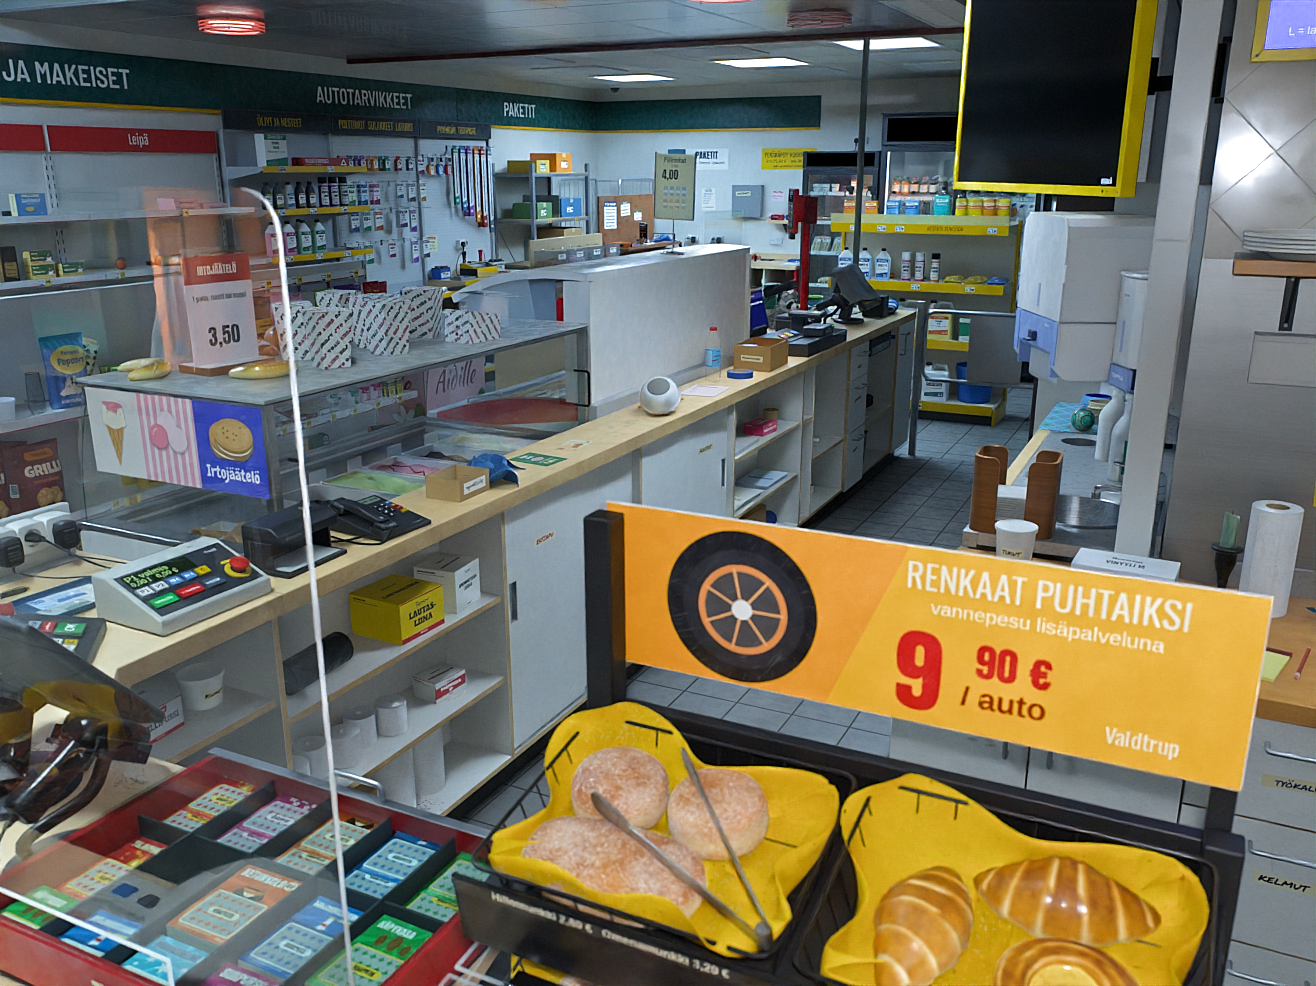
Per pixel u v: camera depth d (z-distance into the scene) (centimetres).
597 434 370.5
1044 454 272.3
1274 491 239.3
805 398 537.9
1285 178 223.9
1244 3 219.3
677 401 396.4
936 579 95.8
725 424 449.1
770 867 95.7
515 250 1041.1
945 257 818.3
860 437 611.1
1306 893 201.6
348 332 297.1
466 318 336.5
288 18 591.8
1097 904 84.1
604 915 90.4
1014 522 258.5
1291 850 200.9
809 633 102.6
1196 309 236.8
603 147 1143.6
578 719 107.1
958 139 327.3
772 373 479.6
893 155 974.5
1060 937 84.6
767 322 557.8
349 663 270.3
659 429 383.1
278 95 761.4
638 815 98.1
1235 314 233.8
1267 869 203.7
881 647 99.7
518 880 90.2
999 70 299.8
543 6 547.4
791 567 101.7
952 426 794.8
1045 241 262.8
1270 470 238.6
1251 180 226.5
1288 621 228.2
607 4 540.8
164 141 682.4
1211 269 233.7
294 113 768.4
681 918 85.2
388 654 275.2
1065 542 263.7
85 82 634.4
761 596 103.8
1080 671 92.3
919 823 96.3
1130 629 89.6
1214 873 85.2
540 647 335.7
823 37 661.6
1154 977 82.7
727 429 451.4
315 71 791.0
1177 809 208.1
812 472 602.5
